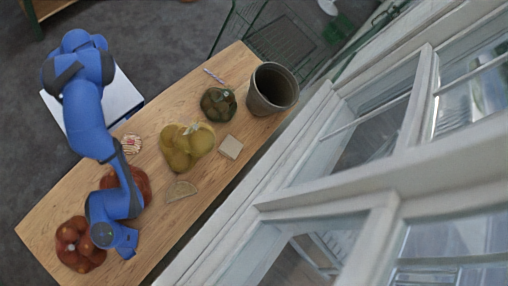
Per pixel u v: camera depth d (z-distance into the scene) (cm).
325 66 287.8
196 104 116.0
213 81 123.8
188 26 221.7
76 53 51.8
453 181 31.4
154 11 210.6
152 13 209.0
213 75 123.5
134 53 190.2
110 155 57.6
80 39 54.3
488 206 25.0
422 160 33.5
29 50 147.3
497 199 23.5
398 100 70.2
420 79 64.0
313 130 113.4
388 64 99.1
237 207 91.9
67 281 69.6
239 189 94.5
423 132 51.5
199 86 119.5
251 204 91.3
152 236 90.5
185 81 117.1
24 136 133.1
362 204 45.6
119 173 61.0
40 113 142.9
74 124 49.0
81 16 176.2
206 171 108.5
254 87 107.5
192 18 226.7
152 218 92.7
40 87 146.8
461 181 30.4
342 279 33.8
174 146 99.6
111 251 81.5
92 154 54.3
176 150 97.0
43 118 143.3
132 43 191.8
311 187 61.3
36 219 71.1
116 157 59.1
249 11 263.4
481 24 58.4
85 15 178.2
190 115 113.1
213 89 109.9
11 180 120.9
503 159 23.3
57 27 163.4
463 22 65.4
